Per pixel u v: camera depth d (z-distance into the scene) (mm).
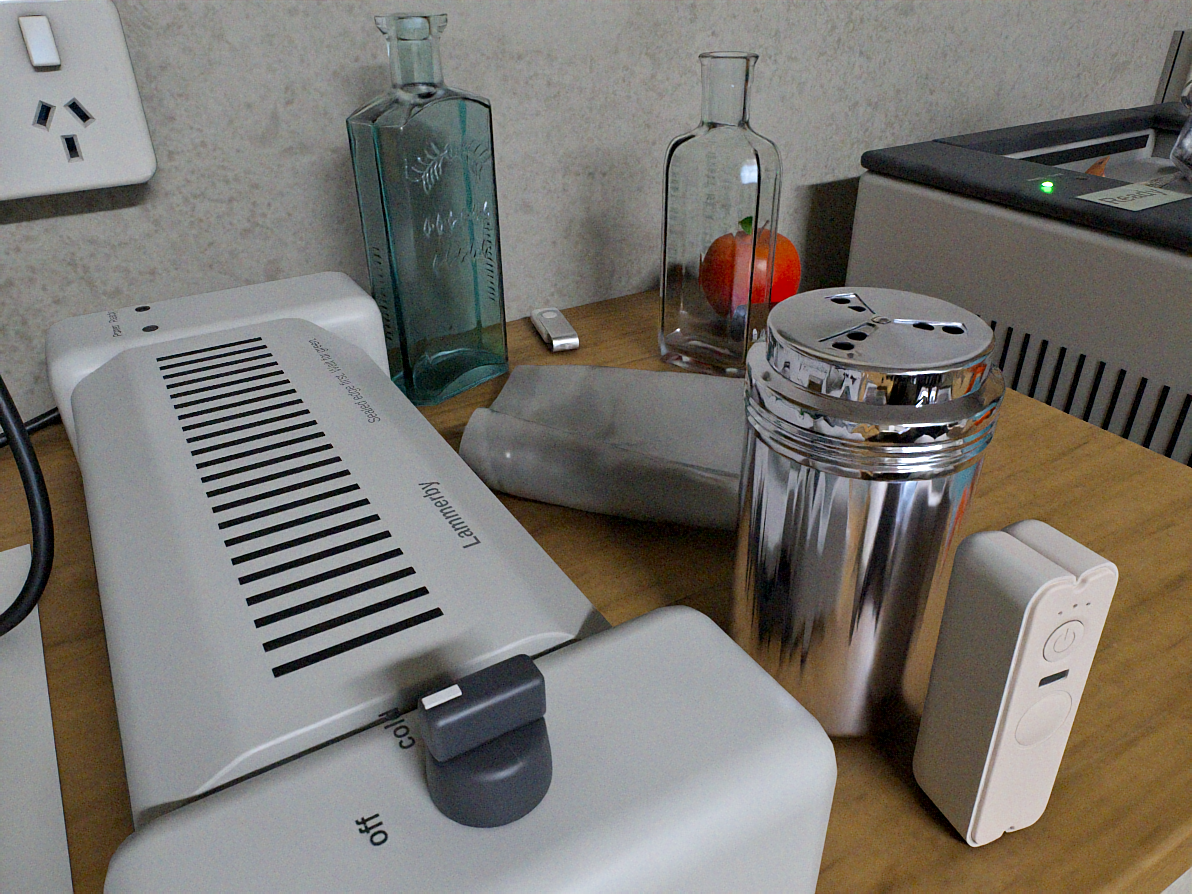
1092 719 275
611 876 155
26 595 309
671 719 181
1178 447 458
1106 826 242
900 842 239
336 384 321
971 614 213
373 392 328
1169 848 238
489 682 157
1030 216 498
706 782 168
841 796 252
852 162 671
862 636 243
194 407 306
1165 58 819
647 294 610
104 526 260
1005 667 206
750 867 174
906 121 682
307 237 485
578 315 577
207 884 150
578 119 538
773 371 229
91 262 436
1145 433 472
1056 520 369
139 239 442
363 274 510
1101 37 759
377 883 150
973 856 235
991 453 417
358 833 159
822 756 177
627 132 560
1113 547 352
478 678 158
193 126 433
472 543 234
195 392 315
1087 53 758
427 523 243
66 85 374
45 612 326
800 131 632
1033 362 519
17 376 440
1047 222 490
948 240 547
